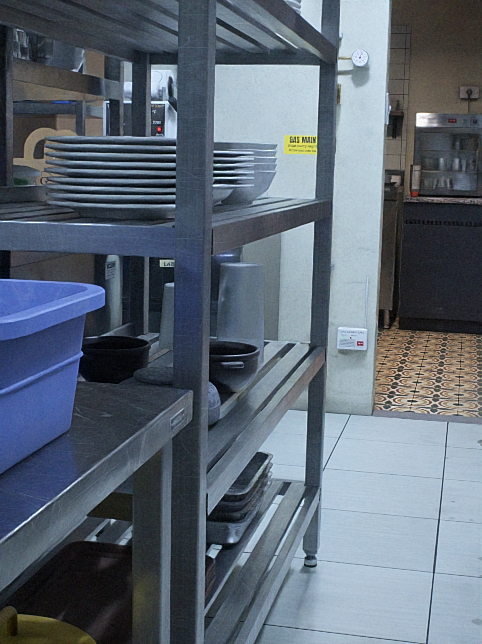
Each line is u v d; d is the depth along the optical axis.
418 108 6.605
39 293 1.075
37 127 4.884
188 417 1.237
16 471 0.906
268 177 1.994
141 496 1.224
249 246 3.498
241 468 1.567
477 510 3.005
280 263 4.108
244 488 2.283
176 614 1.348
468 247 6.079
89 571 1.848
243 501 2.068
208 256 1.288
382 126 3.936
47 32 1.918
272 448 3.616
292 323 4.133
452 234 6.089
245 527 2.144
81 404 1.160
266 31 2.030
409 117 6.626
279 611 2.294
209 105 1.249
